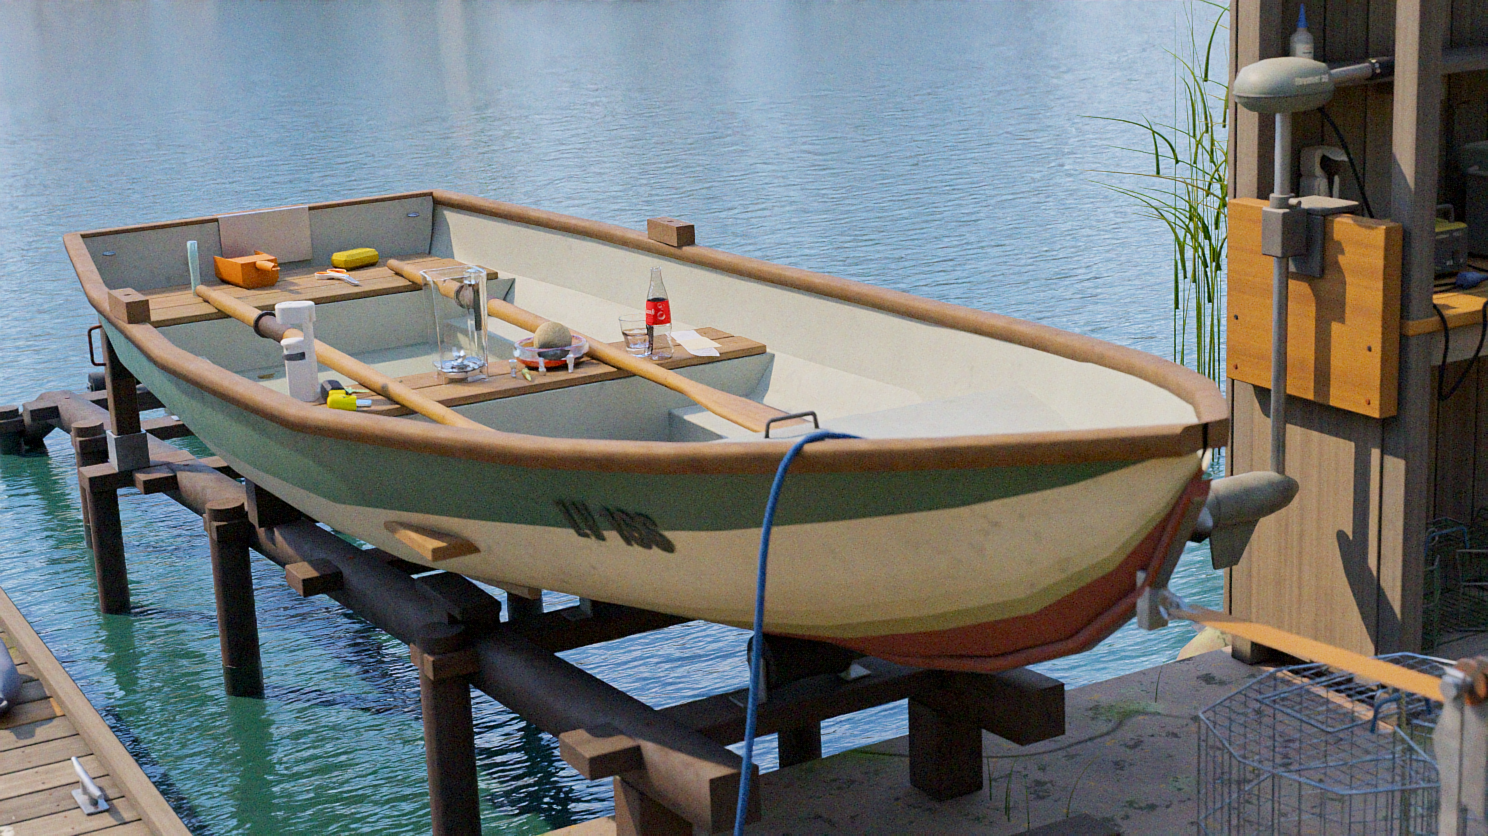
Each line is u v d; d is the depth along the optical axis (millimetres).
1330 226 4090
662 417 4961
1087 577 2983
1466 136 4672
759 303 5182
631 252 5676
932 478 2965
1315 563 4345
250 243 6202
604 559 3490
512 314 5361
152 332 4714
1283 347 4173
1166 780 4048
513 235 6152
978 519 2984
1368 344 4053
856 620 3307
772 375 5040
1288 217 4093
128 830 4036
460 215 6365
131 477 6208
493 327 5911
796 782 4111
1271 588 4471
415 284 5988
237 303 5592
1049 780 4071
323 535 5243
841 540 3135
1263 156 4318
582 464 3263
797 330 5013
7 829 4061
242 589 5559
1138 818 3899
